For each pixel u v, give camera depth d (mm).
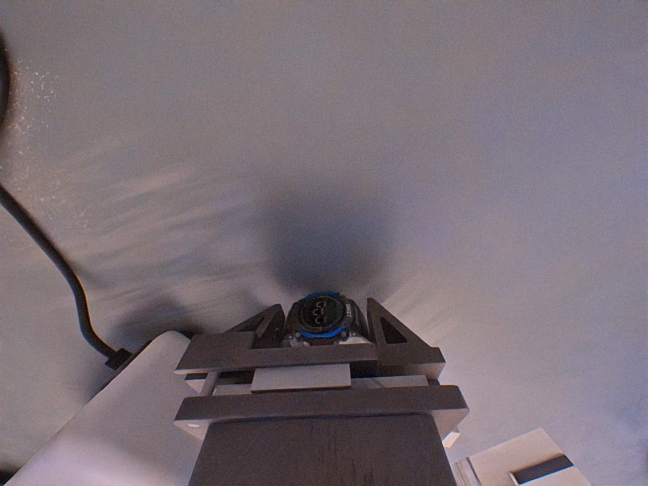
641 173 126
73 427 97
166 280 156
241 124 119
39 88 114
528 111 115
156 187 132
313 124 119
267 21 103
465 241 143
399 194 132
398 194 132
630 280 152
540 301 160
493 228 139
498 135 120
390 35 104
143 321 170
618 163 124
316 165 127
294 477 61
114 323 171
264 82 112
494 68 109
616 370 184
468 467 895
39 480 97
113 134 122
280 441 68
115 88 114
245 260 150
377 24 103
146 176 130
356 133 120
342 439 67
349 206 135
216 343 95
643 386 191
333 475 61
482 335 172
